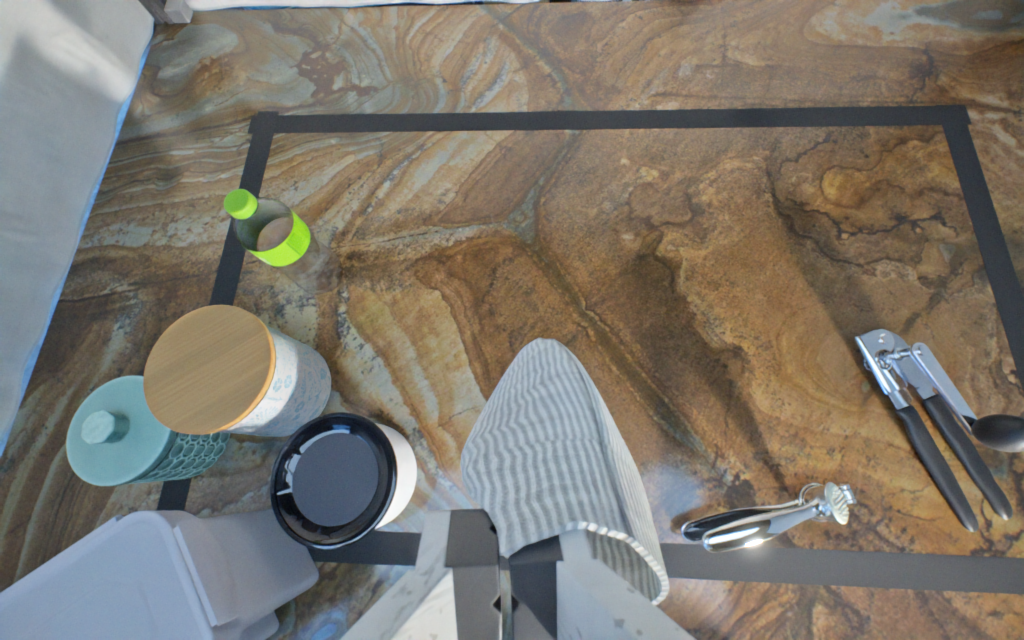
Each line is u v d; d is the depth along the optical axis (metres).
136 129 0.763
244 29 0.821
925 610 0.496
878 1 0.764
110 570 0.367
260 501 0.568
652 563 0.100
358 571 0.537
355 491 0.470
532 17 0.794
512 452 0.109
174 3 0.814
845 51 0.735
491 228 0.669
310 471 0.478
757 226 0.648
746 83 0.726
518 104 0.737
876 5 0.761
